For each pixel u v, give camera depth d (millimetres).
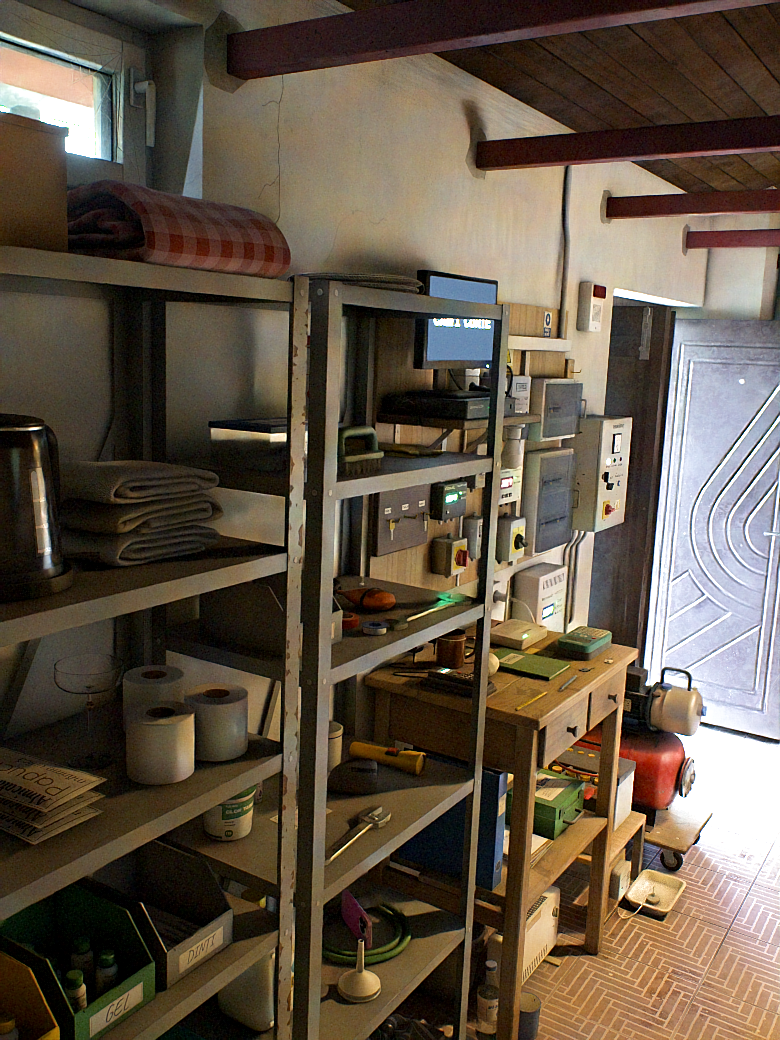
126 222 1242
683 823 3616
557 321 3278
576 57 2647
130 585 1298
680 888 3379
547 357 3247
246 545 1585
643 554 3850
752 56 2906
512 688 2488
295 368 1498
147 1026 1412
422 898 2567
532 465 3145
